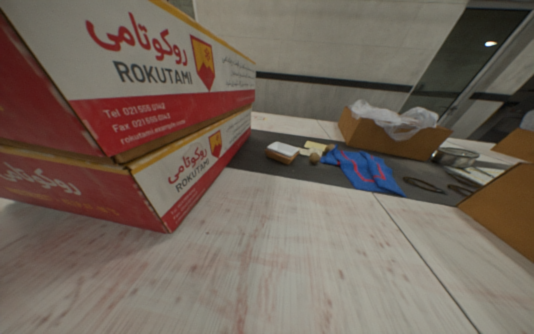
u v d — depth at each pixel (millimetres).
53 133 119
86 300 170
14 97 103
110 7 110
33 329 148
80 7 96
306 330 165
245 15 1816
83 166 156
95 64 108
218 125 337
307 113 2374
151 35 144
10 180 209
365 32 1708
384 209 358
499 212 311
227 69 317
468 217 355
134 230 250
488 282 227
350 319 176
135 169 154
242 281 200
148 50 144
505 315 193
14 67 88
